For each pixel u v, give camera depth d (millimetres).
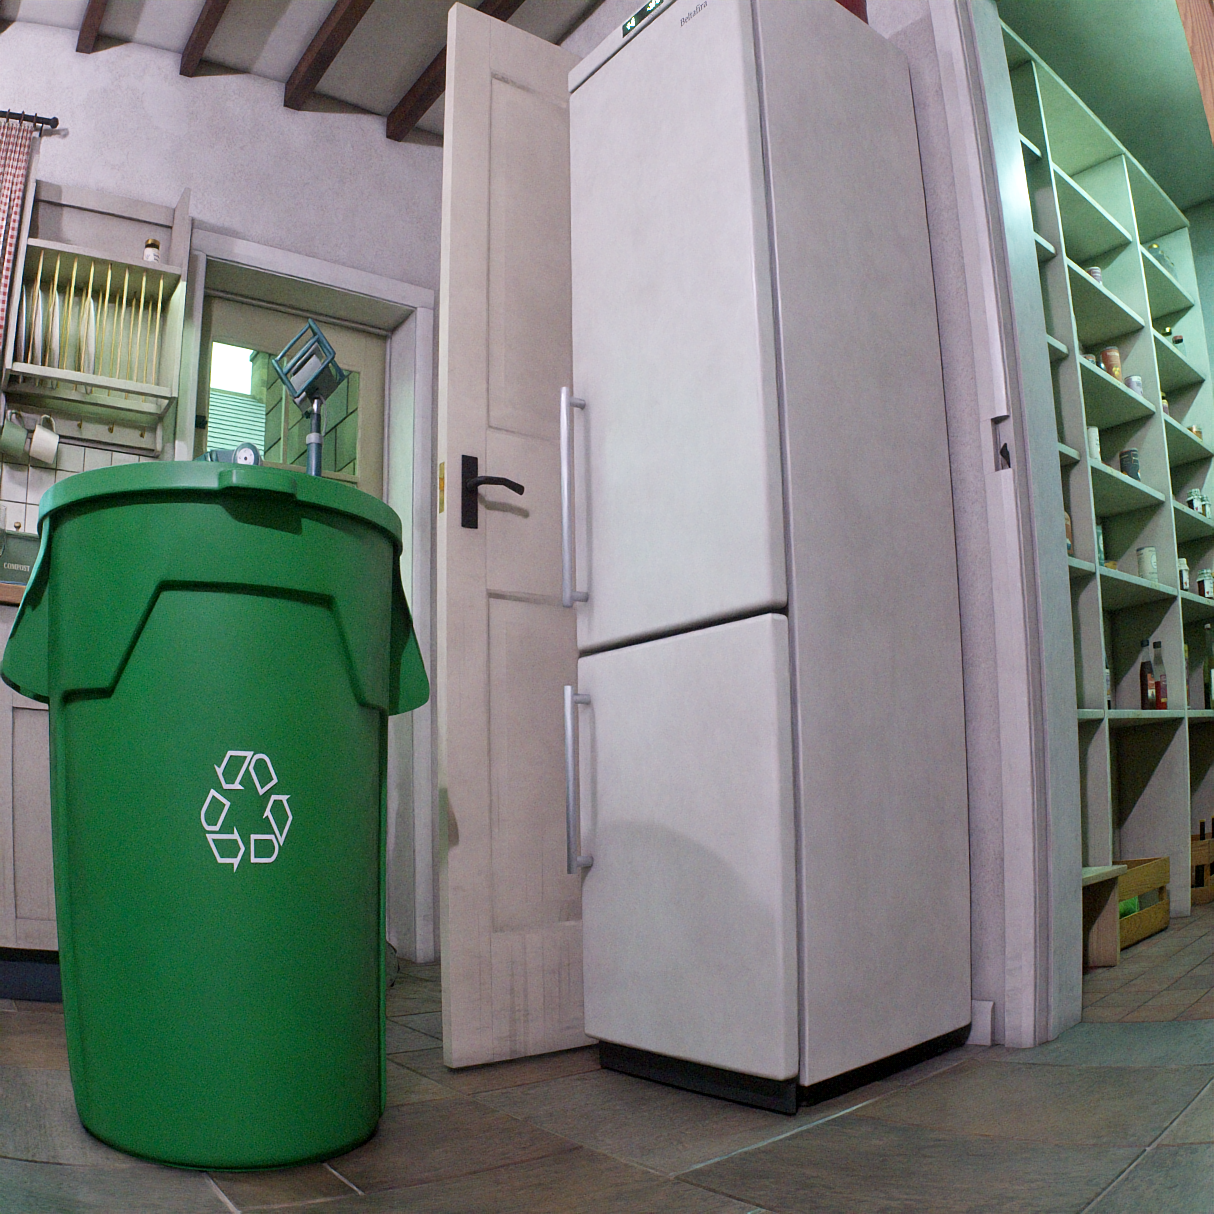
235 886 1476
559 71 2675
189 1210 1235
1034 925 2018
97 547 1493
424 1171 1508
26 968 2475
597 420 2277
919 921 1998
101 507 1498
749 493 1884
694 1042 1897
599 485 2256
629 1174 1496
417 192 4227
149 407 3342
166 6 3334
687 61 2102
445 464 2330
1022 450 2174
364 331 4288
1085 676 2964
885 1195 1310
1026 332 2261
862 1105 1774
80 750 1493
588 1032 2162
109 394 3264
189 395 3507
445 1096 1959
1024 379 2199
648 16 2223
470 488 2343
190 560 1489
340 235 3981
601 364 2279
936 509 2190
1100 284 3325
